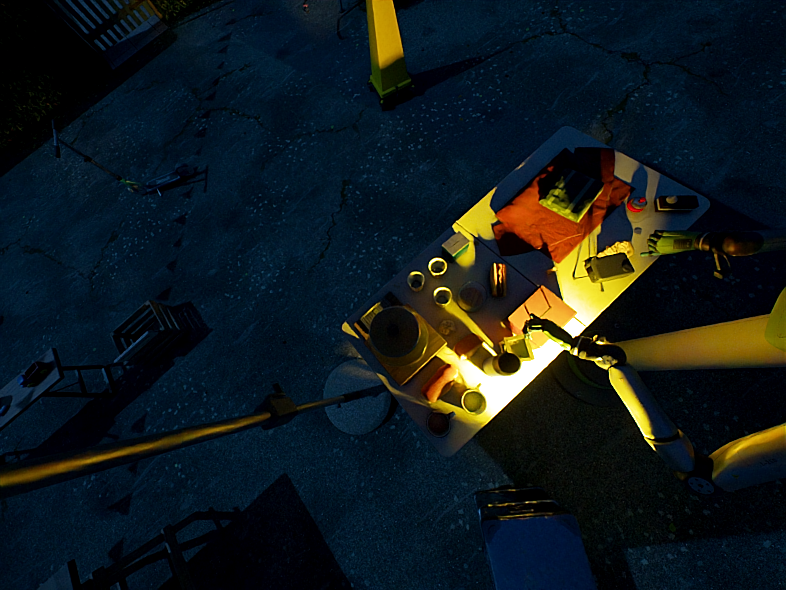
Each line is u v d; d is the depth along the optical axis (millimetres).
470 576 1450
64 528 1955
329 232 2281
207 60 3403
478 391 975
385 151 2425
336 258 2193
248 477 1818
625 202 1155
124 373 2252
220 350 2144
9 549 1987
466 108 2395
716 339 862
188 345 2214
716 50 2099
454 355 1103
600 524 1413
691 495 1380
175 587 1704
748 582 1256
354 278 2108
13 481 312
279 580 1610
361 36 2968
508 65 2450
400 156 2376
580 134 1292
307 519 1677
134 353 2009
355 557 1572
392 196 2268
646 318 1651
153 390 2152
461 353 1043
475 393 1044
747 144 1844
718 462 628
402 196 2249
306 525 1668
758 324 759
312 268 2208
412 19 2890
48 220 3054
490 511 1324
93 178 3126
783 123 1840
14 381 1844
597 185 1148
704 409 1471
